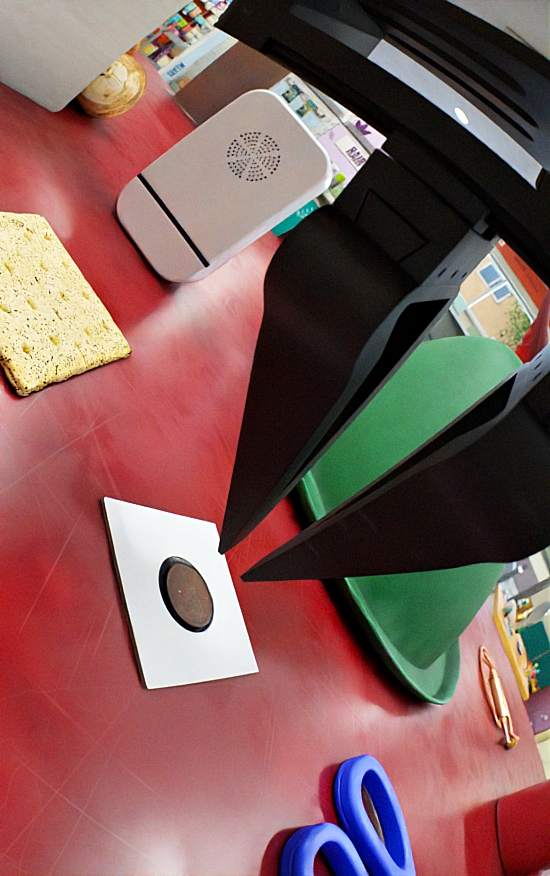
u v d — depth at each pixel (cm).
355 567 9.8
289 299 8.1
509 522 6.7
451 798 22.7
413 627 24.4
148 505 15.8
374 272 7.4
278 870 11.1
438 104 542.7
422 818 18.9
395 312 7.4
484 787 28.2
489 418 10.3
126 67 27.8
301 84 262.7
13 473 12.1
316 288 7.6
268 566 11.5
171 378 21.2
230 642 15.2
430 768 22.3
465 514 7.6
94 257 21.2
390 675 23.9
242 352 29.8
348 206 7.8
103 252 22.1
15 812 7.4
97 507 13.9
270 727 14.6
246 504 11.3
